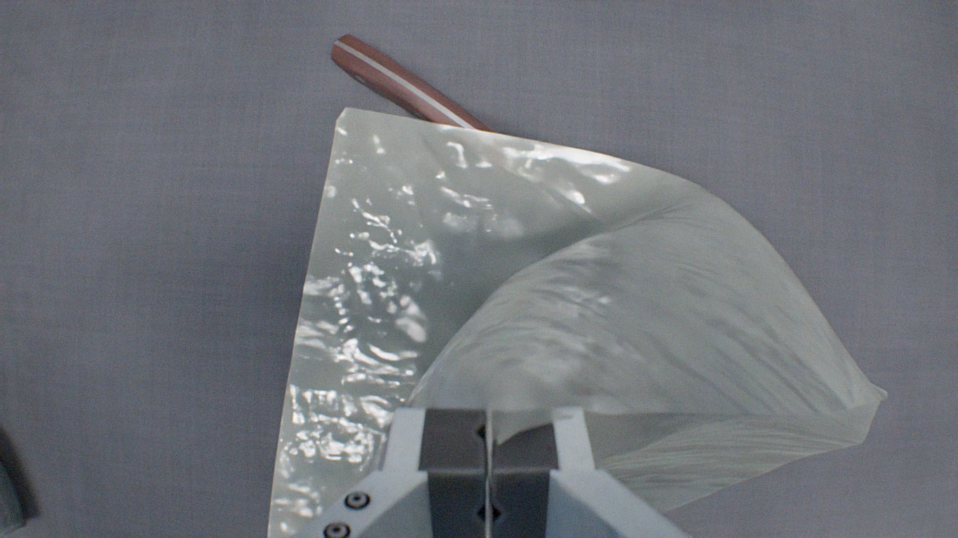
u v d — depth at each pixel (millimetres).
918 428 348
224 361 337
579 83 345
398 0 344
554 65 345
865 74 351
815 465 345
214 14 341
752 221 347
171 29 340
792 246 347
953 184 352
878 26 352
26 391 333
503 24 345
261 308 338
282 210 340
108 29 339
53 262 335
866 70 351
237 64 340
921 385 348
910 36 353
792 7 350
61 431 333
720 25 348
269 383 338
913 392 348
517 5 345
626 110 346
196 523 335
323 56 342
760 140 348
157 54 339
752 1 349
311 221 340
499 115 344
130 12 339
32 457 332
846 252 348
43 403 333
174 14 340
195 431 336
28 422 332
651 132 346
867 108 350
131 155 338
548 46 345
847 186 349
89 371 335
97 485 333
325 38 342
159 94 339
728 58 348
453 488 89
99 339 335
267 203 340
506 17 345
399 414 99
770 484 344
